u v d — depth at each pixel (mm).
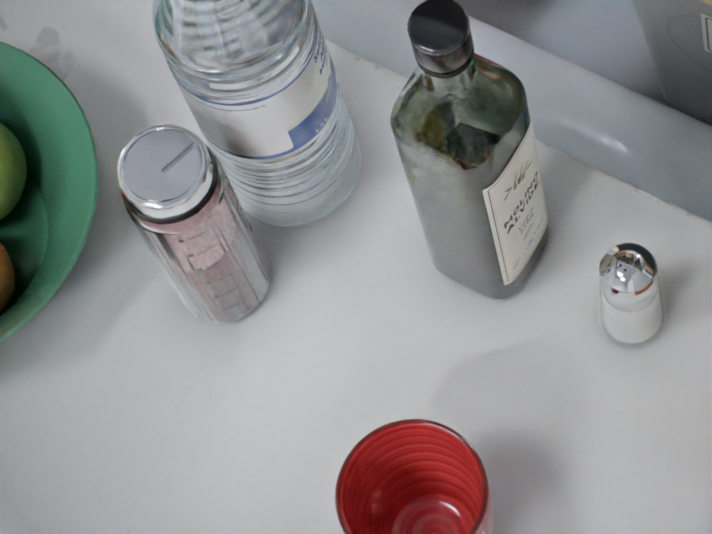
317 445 1245
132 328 1292
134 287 1304
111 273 1310
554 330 1258
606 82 1806
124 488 1248
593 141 1774
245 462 1246
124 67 1373
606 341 1251
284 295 1289
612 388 1237
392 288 1282
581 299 1264
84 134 1273
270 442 1249
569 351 1251
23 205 1333
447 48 1022
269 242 1306
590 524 1204
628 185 1293
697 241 1271
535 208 1213
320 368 1266
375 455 1158
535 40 1991
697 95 1863
